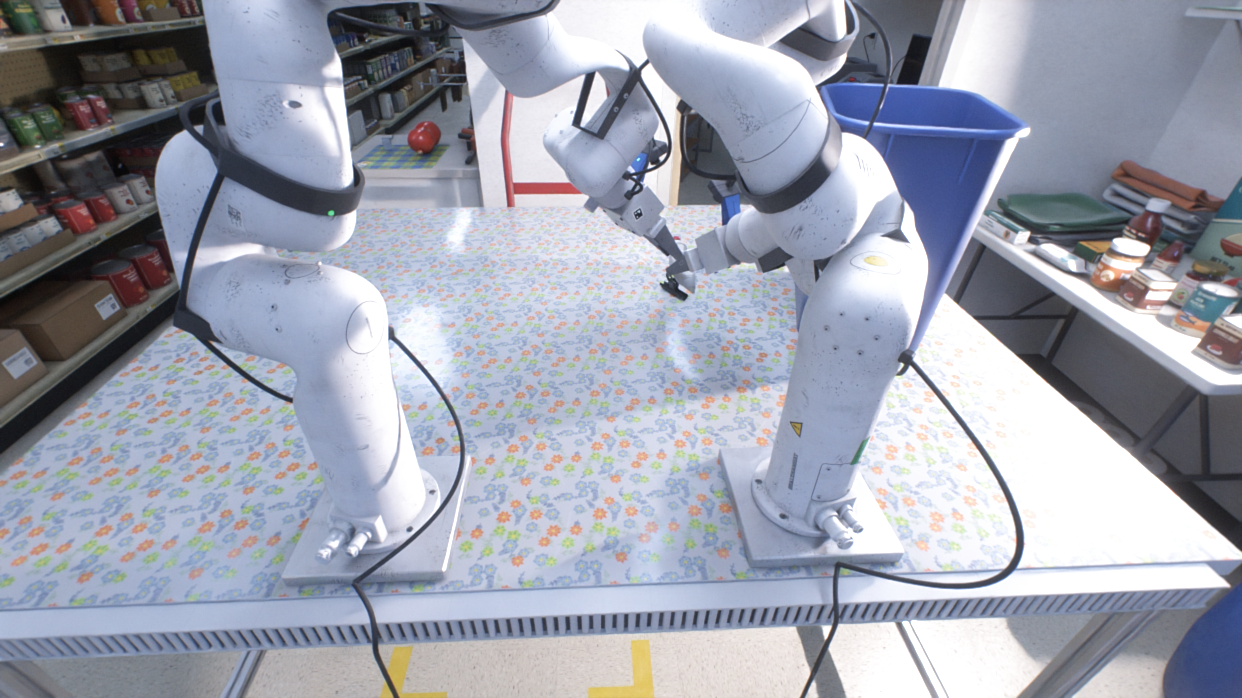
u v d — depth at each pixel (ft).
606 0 5.123
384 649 4.590
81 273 8.003
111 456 2.434
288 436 2.547
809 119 1.449
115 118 8.262
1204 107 5.595
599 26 5.242
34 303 7.199
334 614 1.853
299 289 1.483
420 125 6.614
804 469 1.941
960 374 2.980
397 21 20.109
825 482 1.938
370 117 18.293
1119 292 4.609
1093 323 6.868
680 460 2.438
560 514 2.190
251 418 2.647
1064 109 5.817
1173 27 5.405
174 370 2.961
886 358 1.596
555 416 2.675
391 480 1.892
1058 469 2.409
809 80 1.467
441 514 2.114
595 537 2.102
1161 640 4.698
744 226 2.461
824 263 1.912
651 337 3.263
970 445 2.529
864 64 11.745
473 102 5.591
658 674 4.441
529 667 4.479
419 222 4.739
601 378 2.928
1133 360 6.365
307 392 1.589
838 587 1.948
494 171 5.998
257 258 1.605
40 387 6.686
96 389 7.408
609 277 3.904
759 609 1.903
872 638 4.695
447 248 4.296
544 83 1.832
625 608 1.878
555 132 2.370
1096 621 2.510
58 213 7.340
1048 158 6.113
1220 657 3.796
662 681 4.397
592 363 3.041
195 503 2.223
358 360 1.590
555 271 3.977
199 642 1.853
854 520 1.970
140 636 1.815
